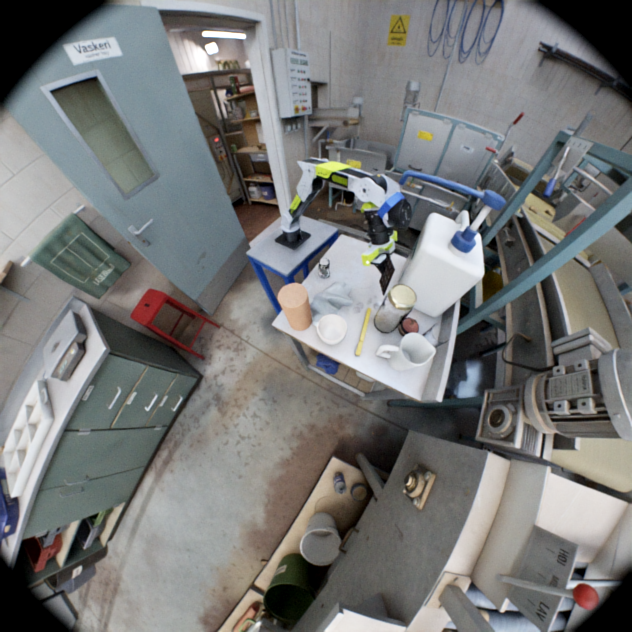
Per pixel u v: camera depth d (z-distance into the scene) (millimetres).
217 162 1836
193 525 828
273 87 912
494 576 119
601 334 308
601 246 250
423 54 1024
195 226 1094
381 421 1201
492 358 1365
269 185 2360
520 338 413
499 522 185
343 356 515
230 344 1491
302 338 543
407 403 936
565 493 180
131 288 938
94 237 557
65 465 378
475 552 174
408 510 369
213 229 1270
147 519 790
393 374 487
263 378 1360
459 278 378
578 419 132
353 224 2220
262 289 1748
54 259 414
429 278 434
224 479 1014
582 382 135
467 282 372
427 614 124
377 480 656
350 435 1166
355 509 758
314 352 1243
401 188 1488
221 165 1895
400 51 1096
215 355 1447
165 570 607
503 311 1595
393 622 126
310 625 246
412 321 491
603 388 102
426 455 461
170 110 520
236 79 1047
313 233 851
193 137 736
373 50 1195
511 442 227
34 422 330
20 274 310
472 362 1361
